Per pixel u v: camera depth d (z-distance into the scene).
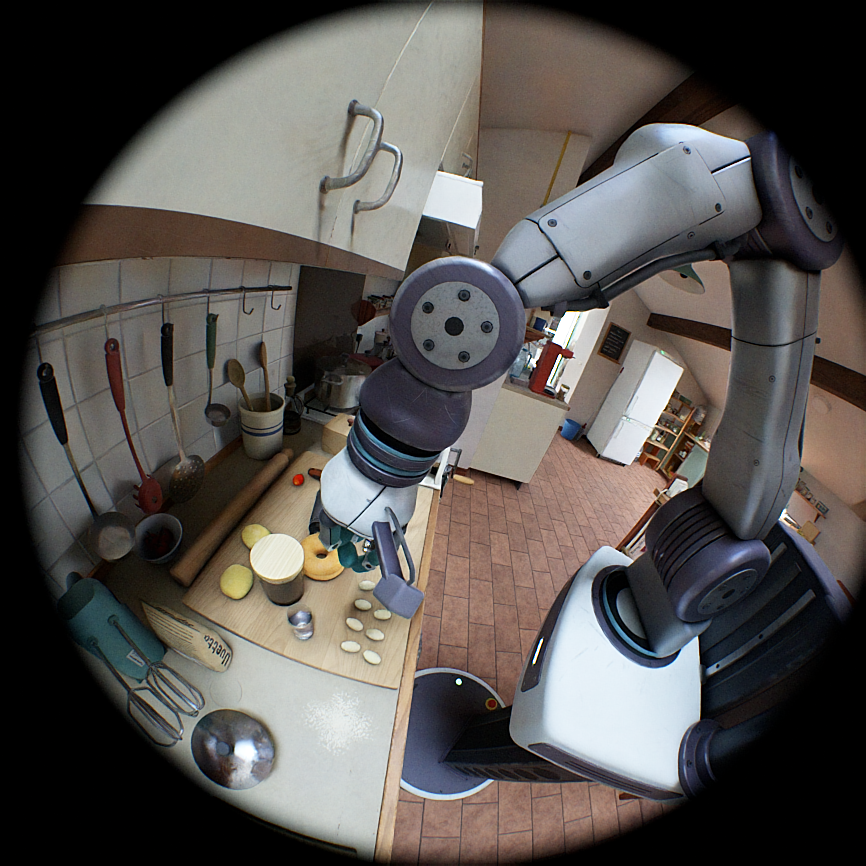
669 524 0.212
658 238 0.093
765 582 0.170
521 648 1.216
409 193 0.439
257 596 0.354
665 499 1.177
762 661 0.111
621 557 0.322
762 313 0.099
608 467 3.705
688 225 0.084
